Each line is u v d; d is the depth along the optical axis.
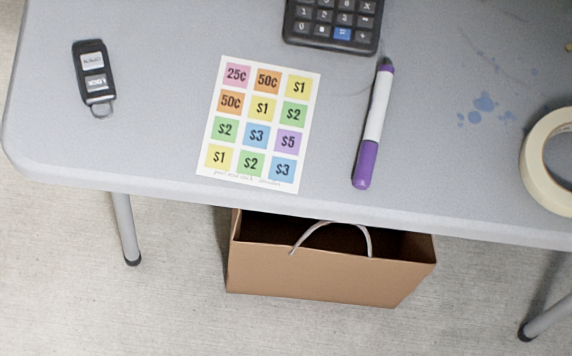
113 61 1.157
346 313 1.830
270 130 1.138
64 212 1.867
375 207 1.120
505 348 1.819
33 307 1.823
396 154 1.135
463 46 1.169
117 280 1.838
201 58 1.160
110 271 1.842
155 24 1.169
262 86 1.151
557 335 1.826
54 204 1.871
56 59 1.157
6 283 1.833
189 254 1.852
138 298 1.830
